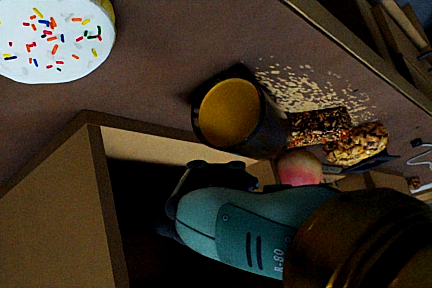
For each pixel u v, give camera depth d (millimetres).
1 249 493
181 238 207
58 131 393
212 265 655
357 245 123
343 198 139
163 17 268
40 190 419
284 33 318
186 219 194
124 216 692
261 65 358
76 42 244
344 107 496
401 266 115
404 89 531
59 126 384
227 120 360
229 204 176
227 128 359
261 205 168
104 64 304
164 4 256
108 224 333
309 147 643
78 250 359
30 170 439
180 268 710
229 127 358
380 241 123
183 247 706
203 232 187
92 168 346
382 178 904
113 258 324
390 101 522
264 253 167
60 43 243
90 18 229
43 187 415
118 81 331
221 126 363
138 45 291
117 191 585
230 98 359
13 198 471
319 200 153
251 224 167
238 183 222
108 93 346
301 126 474
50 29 228
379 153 687
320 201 153
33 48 241
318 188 157
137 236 696
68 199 375
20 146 406
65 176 381
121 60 304
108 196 344
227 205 176
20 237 453
